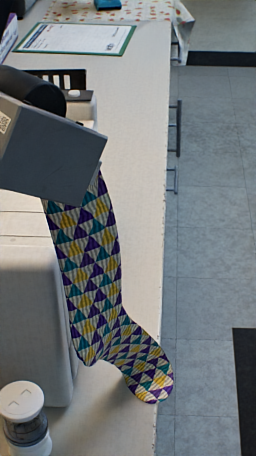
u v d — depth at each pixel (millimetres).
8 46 1608
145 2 1948
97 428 701
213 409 1812
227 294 2206
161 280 902
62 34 1713
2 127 380
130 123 1287
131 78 1470
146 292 881
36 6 1944
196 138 3108
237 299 2184
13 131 377
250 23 3663
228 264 2336
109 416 714
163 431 1755
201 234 2485
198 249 2410
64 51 1609
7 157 382
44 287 594
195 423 1774
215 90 3557
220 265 2332
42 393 631
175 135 3135
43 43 1660
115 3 1868
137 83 1447
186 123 3237
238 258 2363
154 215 1028
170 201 2672
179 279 2274
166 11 1862
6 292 602
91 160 433
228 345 2013
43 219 685
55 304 611
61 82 1377
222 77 3704
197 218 2571
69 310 600
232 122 3240
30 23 1811
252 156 2962
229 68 3814
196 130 3174
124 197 1071
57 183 420
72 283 584
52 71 1362
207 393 1860
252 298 2187
